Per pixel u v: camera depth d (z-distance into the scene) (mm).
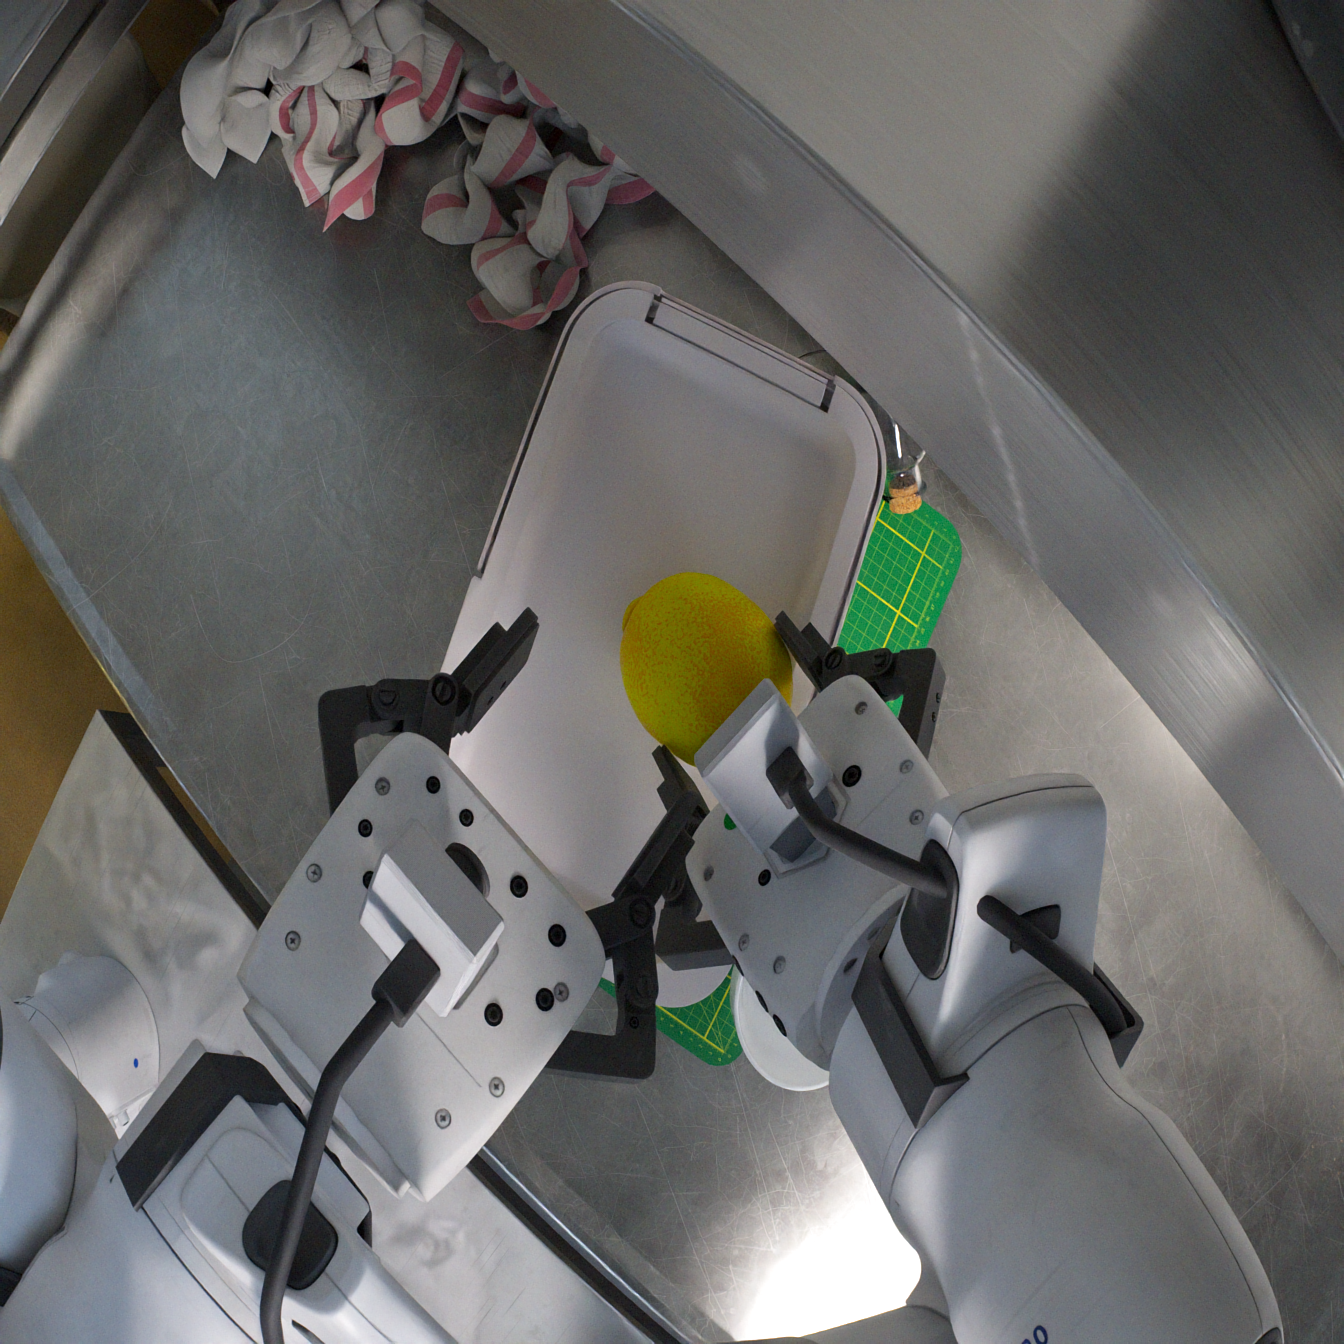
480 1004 304
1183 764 856
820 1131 834
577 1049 331
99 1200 236
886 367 106
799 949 350
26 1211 232
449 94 872
